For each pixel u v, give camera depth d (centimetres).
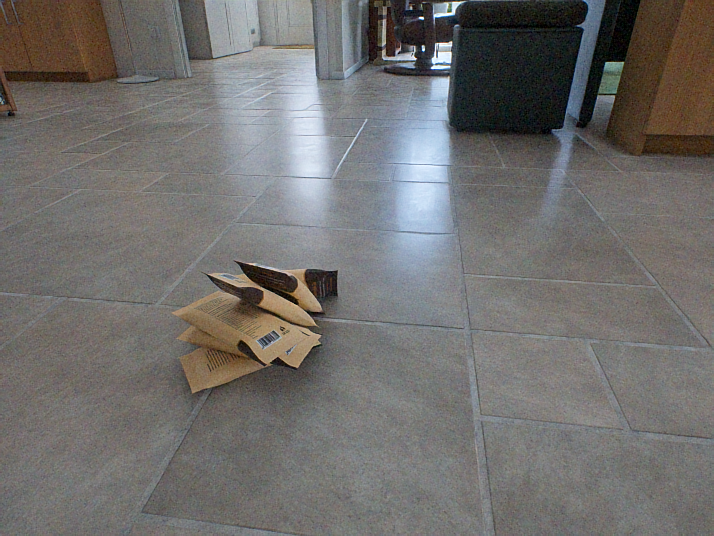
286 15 622.8
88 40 305.2
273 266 83.7
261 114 209.1
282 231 97.1
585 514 42.0
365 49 416.8
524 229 96.8
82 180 128.1
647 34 141.4
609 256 85.9
